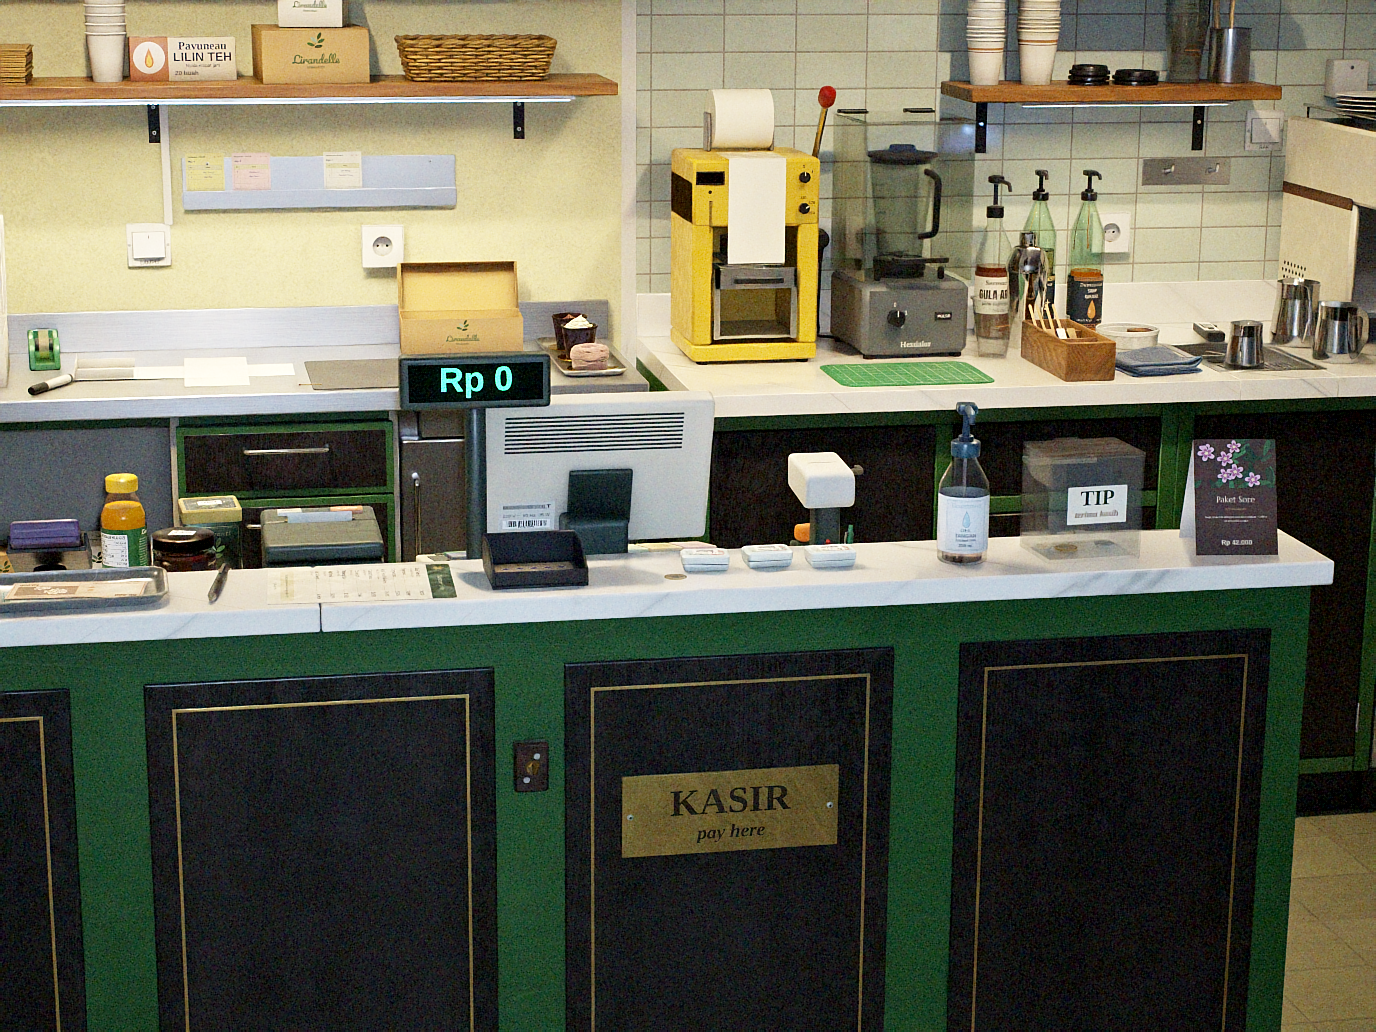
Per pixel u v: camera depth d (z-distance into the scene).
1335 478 4.952
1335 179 5.167
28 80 4.771
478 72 4.858
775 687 2.954
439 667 2.877
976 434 4.788
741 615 2.931
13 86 4.661
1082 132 5.330
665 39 5.116
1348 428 4.932
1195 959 3.148
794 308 4.935
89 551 3.123
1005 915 3.082
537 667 2.899
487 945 2.962
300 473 4.691
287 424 4.669
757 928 3.023
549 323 5.194
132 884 2.868
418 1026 2.970
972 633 2.992
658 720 2.936
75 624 2.747
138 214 5.002
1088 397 4.781
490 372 2.998
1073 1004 3.130
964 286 5.016
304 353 5.033
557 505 3.140
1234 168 5.414
